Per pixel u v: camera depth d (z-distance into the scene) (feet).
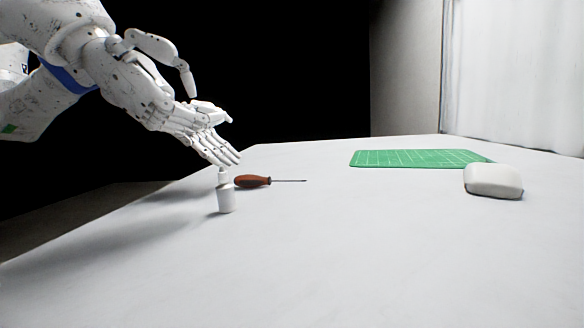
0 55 1.436
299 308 0.466
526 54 1.712
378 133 7.778
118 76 0.697
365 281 0.524
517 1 1.733
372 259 0.601
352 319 0.429
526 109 1.748
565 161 1.280
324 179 1.375
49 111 1.321
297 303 0.479
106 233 0.881
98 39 0.689
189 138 1.196
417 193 1.025
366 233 0.732
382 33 6.574
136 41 0.691
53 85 1.178
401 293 0.479
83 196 9.705
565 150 1.407
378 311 0.441
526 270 0.498
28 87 1.196
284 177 1.498
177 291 0.541
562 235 0.606
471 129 2.464
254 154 2.577
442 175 1.247
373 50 7.798
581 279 0.450
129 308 0.495
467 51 2.425
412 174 1.316
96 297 0.534
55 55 0.680
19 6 0.562
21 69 1.552
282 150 2.698
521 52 1.757
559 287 0.440
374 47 7.631
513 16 1.778
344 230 0.764
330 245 0.684
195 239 0.786
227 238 0.776
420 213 0.832
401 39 5.096
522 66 1.759
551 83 1.539
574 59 1.324
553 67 1.515
